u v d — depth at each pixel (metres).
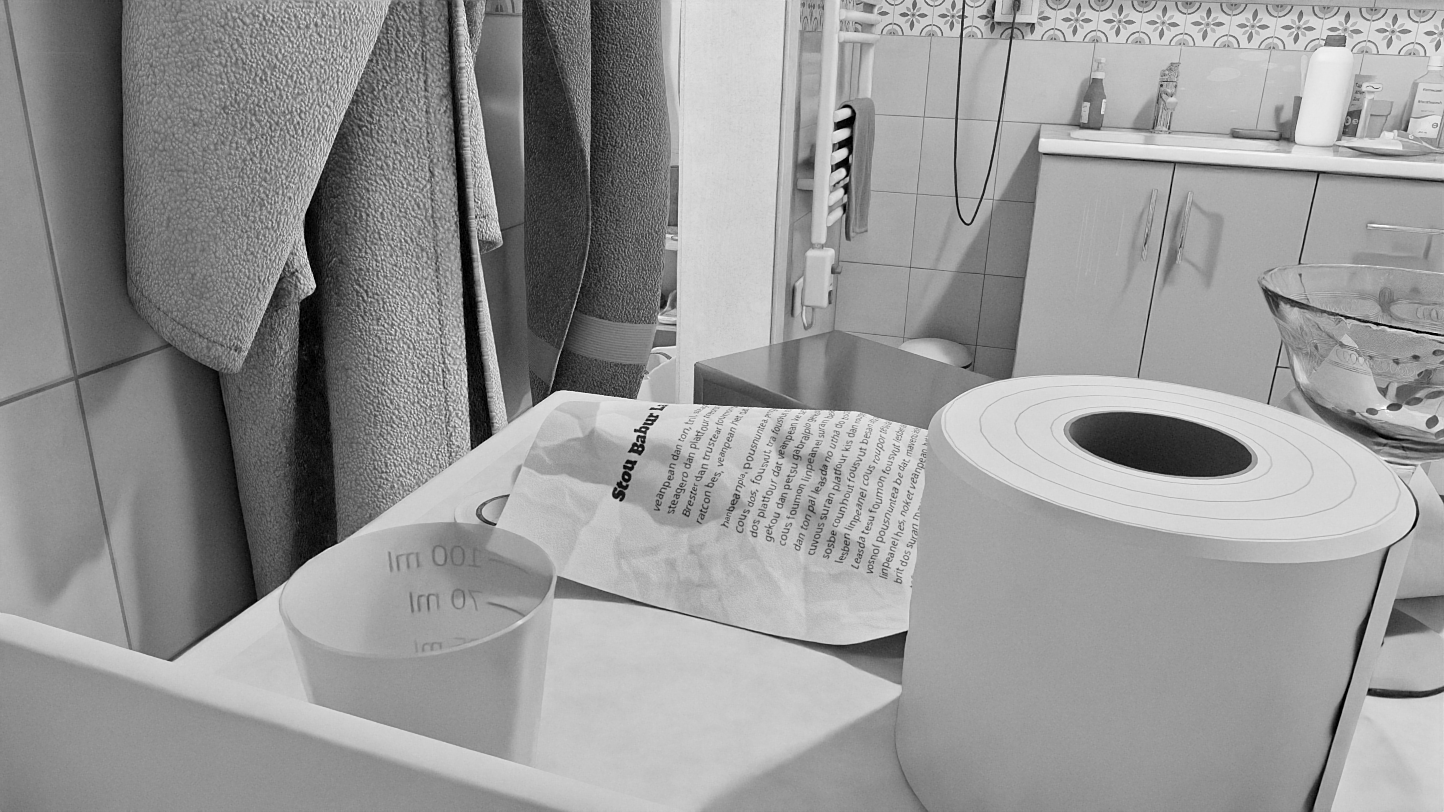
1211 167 2.100
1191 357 2.233
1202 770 0.214
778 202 2.074
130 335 0.592
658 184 0.958
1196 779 0.214
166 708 0.181
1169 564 0.200
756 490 0.367
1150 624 0.205
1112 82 2.513
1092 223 2.204
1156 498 0.216
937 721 0.252
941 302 2.814
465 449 0.662
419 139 0.594
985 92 2.607
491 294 0.998
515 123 1.000
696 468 0.371
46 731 0.195
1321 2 2.331
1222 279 2.164
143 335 0.601
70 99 0.534
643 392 2.389
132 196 0.545
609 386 0.989
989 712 0.233
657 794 0.266
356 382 0.619
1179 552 0.199
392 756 0.166
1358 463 0.237
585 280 0.948
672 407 0.391
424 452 0.646
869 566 0.354
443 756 0.166
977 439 0.245
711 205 2.110
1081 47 2.508
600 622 0.343
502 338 1.031
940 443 0.245
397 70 0.580
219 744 0.179
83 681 0.188
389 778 0.166
